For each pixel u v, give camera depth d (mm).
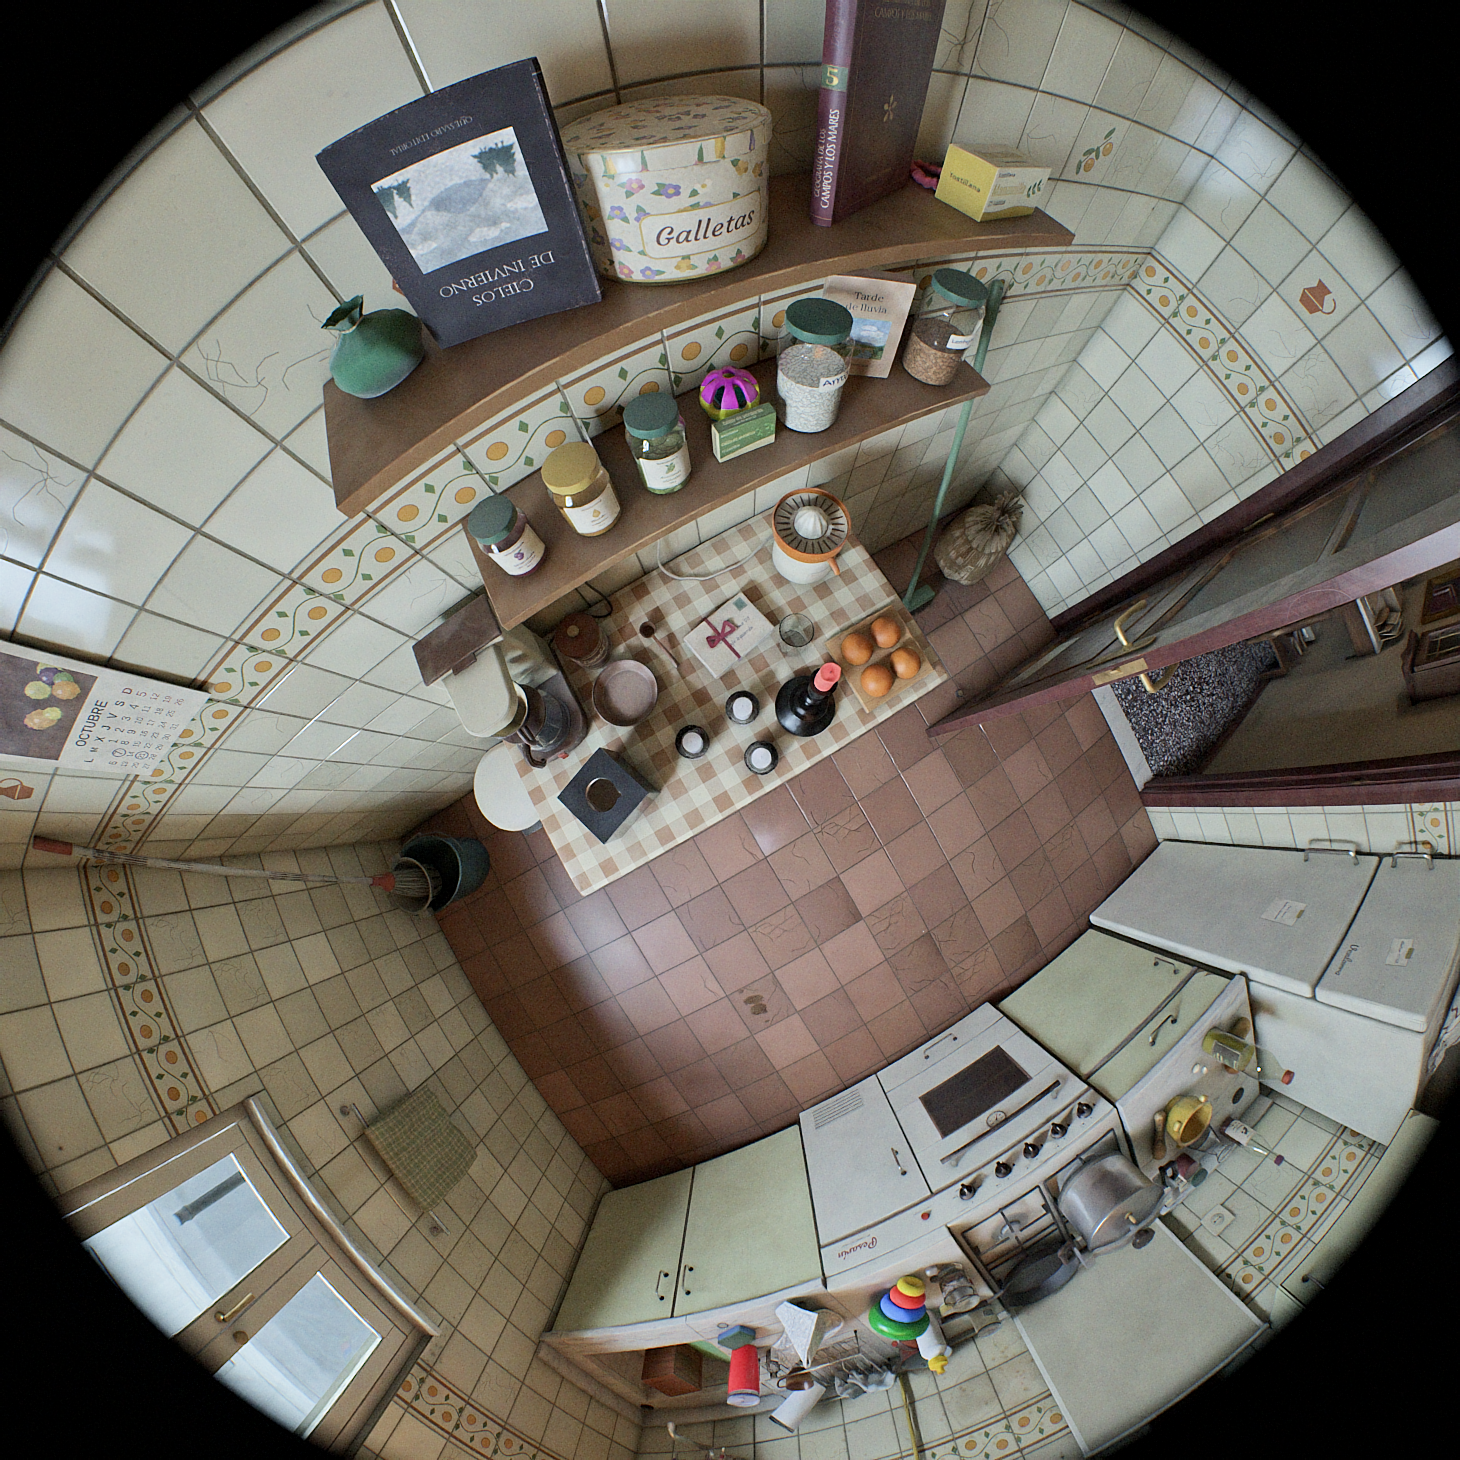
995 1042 1272
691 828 977
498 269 232
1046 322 740
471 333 282
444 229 186
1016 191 259
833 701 980
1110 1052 908
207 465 268
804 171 313
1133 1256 513
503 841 1747
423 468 476
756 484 586
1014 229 292
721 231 241
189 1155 365
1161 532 1032
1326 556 300
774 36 152
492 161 149
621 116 179
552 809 995
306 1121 684
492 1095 1359
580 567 573
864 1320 636
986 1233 694
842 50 124
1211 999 775
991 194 257
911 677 981
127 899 538
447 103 101
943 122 260
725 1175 1309
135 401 160
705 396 535
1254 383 513
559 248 228
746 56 170
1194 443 769
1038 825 1654
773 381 602
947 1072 1279
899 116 205
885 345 533
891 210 296
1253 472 645
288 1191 517
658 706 1014
